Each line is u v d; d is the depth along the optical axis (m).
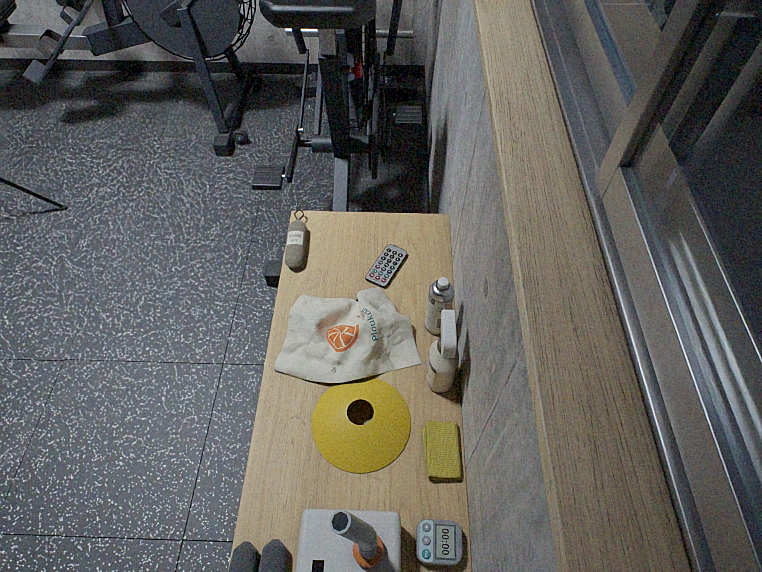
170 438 1.470
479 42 0.820
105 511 1.357
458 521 0.880
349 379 1.006
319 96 1.809
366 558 0.762
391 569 0.773
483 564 0.750
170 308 1.727
